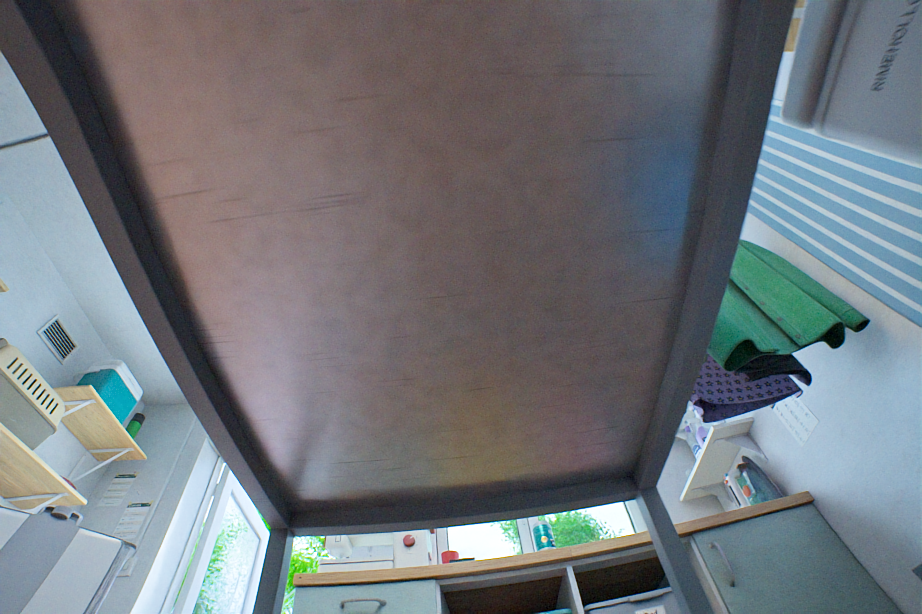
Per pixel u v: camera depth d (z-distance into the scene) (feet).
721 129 1.603
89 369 7.084
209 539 7.320
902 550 3.398
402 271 1.834
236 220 1.637
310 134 1.498
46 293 6.759
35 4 1.123
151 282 1.609
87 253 6.931
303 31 1.312
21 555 2.833
